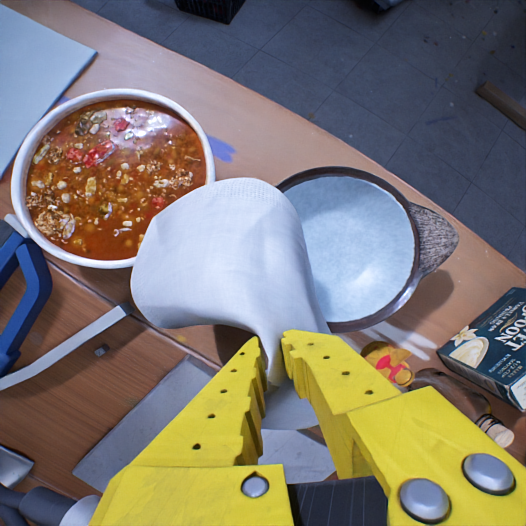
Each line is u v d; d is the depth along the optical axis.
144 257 0.159
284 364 0.106
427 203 0.263
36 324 0.243
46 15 0.235
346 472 0.056
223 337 0.254
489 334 0.234
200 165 0.199
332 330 0.211
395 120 1.075
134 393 0.250
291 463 0.244
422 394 0.050
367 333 0.262
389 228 0.232
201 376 0.237
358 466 0.051
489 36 1.096
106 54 0.241
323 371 0.078
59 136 0.192
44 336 0.244
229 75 1.032
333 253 0.245
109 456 0.234
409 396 0.051
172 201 0.199
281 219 0.153
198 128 0.187
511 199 1.116
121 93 0.185
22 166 0.183
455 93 1.090
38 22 0.235
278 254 0.133
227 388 0.077
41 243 0.183
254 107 0.251
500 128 1.107
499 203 1.113
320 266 0.244
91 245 0.196
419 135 1.083
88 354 0.247
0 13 0.227
